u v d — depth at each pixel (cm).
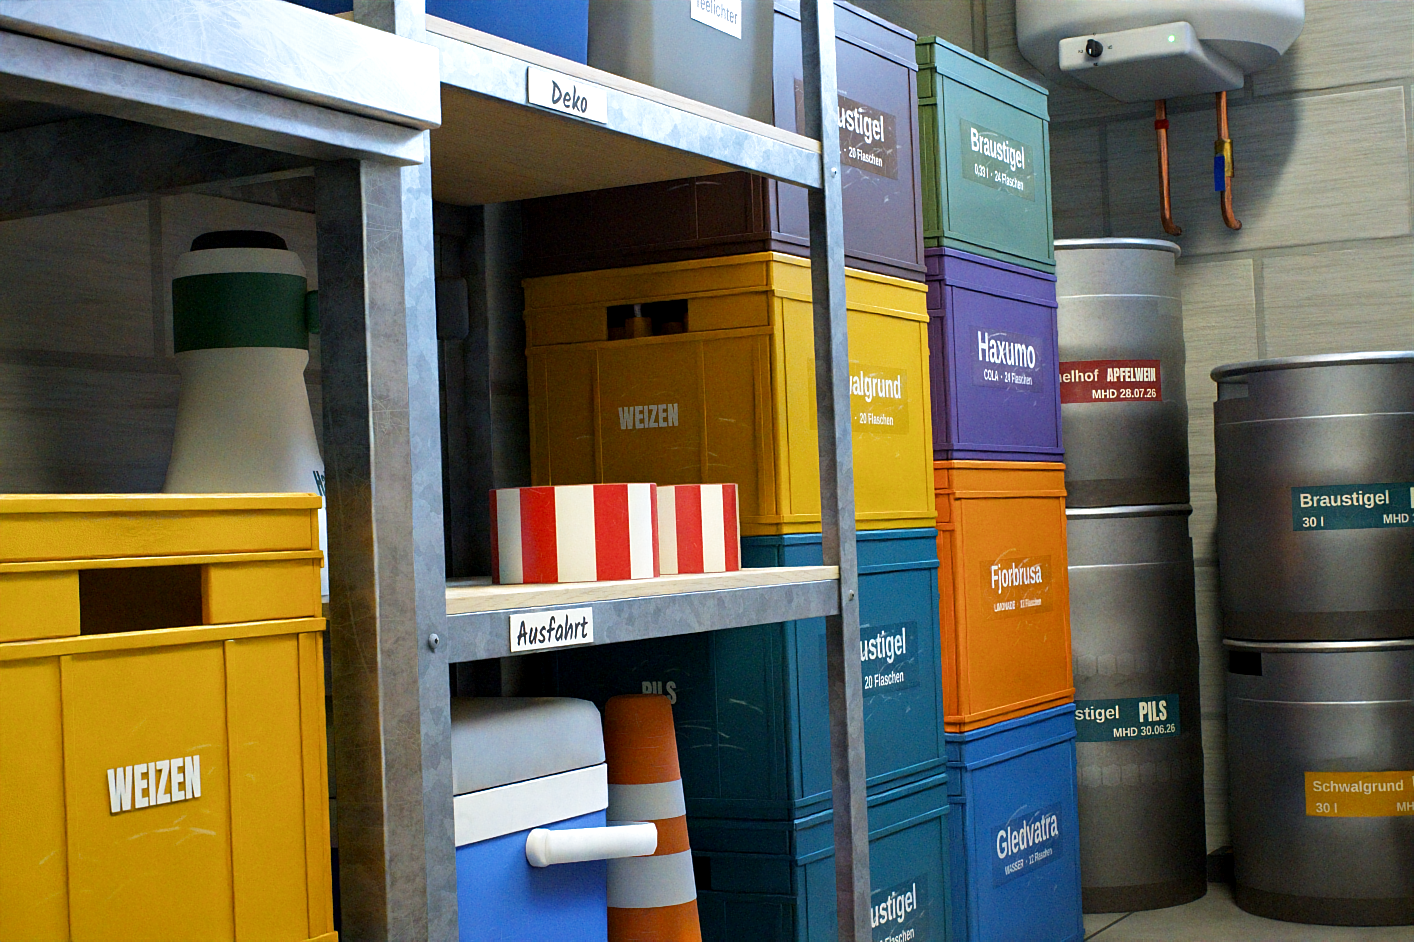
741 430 214.7
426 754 140.2
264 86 118.9
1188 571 321.0
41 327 172.2
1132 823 311.7
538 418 226.5
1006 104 275.0
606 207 222.6
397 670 131.4
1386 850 292.5
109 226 179.6
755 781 213.8
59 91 107.9
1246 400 302.9
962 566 254.0
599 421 222.7
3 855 105.5
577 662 224.1
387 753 130.1
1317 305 338.2
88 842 110.6
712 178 216.4
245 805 121.5
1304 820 296.5
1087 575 312.3
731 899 214.9
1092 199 356.3
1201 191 347.2
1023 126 280.3
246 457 162.1
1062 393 313.3
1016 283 275.0
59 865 108.8
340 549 131.5
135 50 109.5
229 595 121.2
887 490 235.5
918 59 255.2
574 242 224.5
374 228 131.5
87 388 176.5
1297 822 297.2
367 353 130.5
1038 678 275.2
